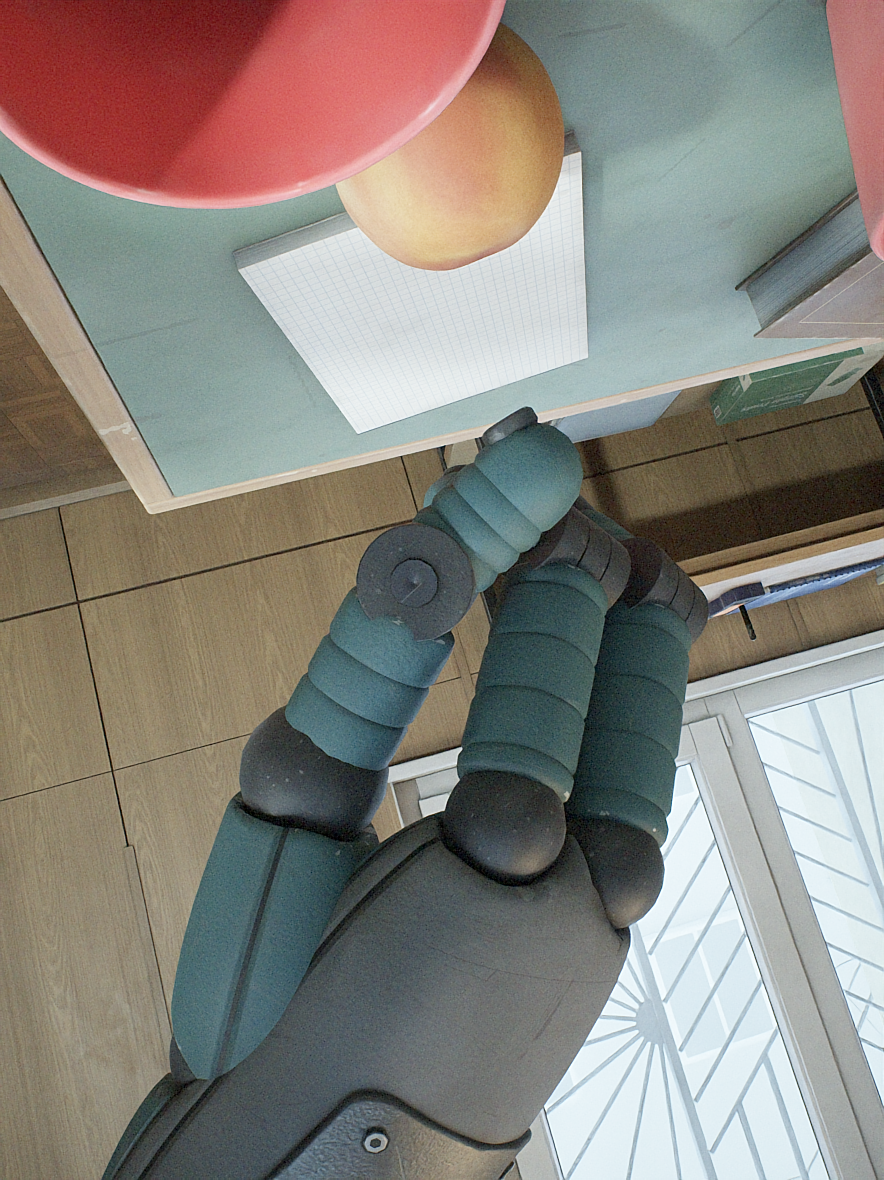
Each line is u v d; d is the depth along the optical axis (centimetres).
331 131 23.7
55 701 225.9
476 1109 11.6
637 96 39.4
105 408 51.7
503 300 50.6
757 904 236.4
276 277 43.0
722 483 250.9
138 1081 207.9
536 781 11.7
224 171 23.5
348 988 11.4
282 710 12.7
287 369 53.2
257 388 54.4
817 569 206.6
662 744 13.2
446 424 66.9
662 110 40.7
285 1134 11.4
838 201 52.2
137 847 219.5
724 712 249.5
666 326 61.5
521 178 31.0
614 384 68.4
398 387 57.1
